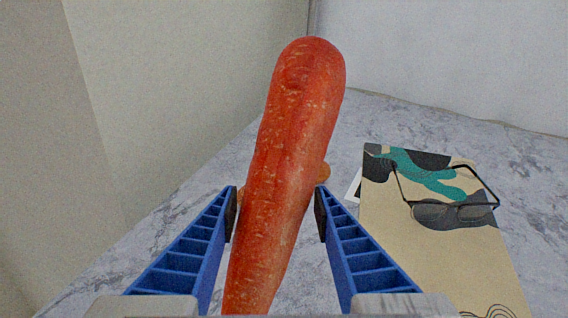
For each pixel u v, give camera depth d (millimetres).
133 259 435
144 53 508
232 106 784
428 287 426
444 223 518
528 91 749
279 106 166
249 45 773
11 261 983
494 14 698
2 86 523
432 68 797
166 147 616
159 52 534
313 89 165
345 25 828
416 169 625
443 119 795
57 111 495
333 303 404
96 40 432
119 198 548
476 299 417
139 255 440
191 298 93
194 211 509
